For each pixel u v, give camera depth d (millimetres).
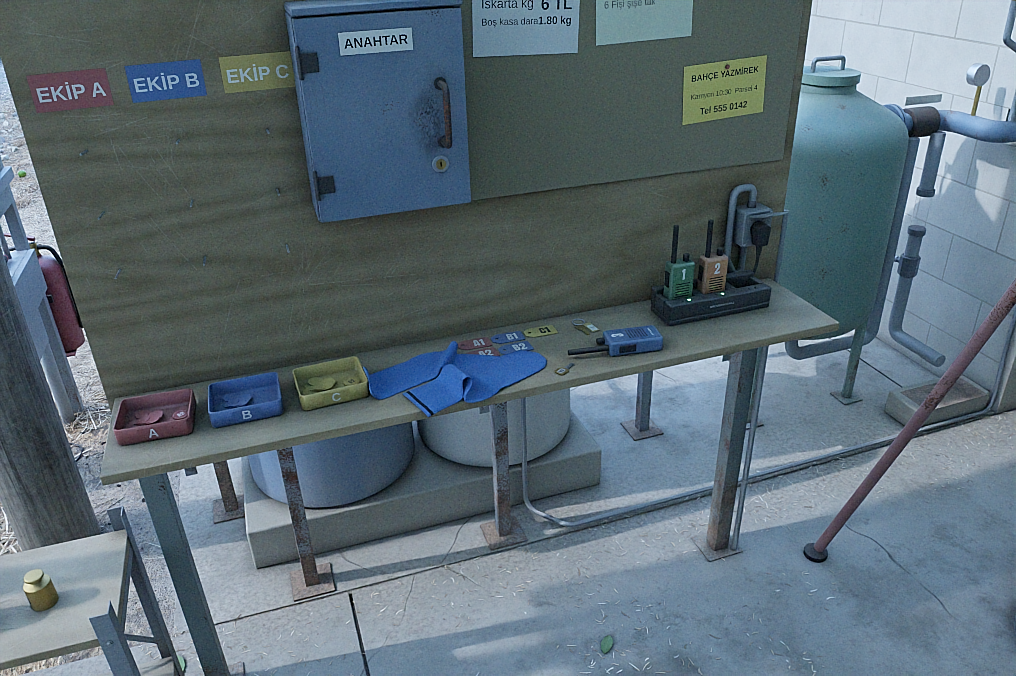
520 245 1637
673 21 1514
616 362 1562
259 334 1533
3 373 2031
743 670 1971
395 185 1365
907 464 2686
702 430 2903
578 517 2502
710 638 2064
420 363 1572
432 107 1325
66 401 3003
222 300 1477
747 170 1741
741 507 2261
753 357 2031
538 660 2019
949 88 2877
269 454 2273
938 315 3128
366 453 2303
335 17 1210
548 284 1703
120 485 2691
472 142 1493
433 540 2425
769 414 2982
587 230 1674
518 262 1654
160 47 1251
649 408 2861
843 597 2171
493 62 1436
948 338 3100
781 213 1672
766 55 1615
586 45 1480
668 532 2428
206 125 1329
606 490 2615
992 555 2289
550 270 1688
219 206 1397
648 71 1546
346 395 1449
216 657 1889
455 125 1352
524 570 2304
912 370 3234
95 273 1377
